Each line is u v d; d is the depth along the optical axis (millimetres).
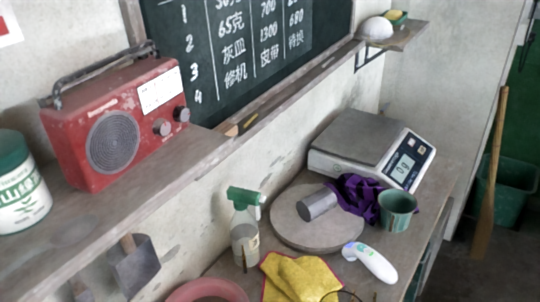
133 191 524
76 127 464
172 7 685
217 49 814
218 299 928
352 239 1068
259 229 1147
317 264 1007
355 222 1112
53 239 449
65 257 436
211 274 1024
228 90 884
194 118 816
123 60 557
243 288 985
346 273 1008
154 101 563
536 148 2140
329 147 1269
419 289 1831
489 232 2043
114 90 505
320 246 1047
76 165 491
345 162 1245
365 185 1198
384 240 1093
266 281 996
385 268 970
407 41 1325
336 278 979
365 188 1180
